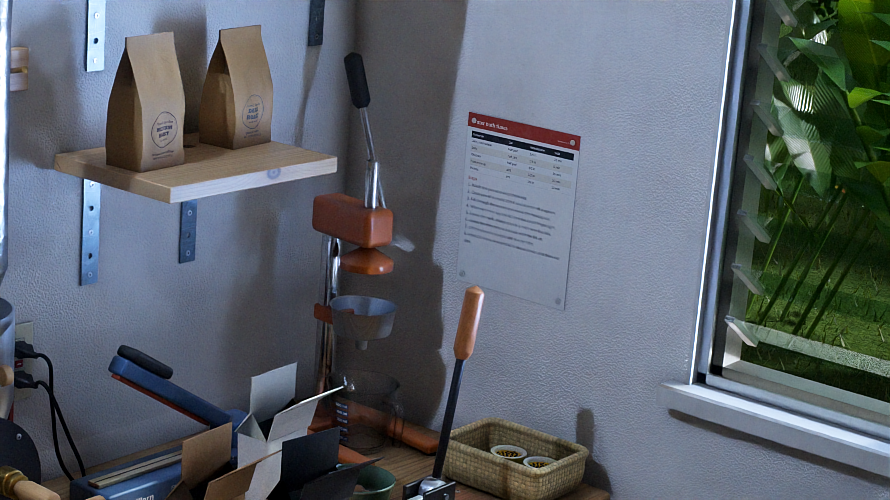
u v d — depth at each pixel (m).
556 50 2.906
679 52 2.770
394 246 3.175
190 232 2.946
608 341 2.932
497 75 2.984
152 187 2.579
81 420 2.857
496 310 3.060
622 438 2.944
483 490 2.905
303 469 2.503
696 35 2.747
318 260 3.211
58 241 2.741
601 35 2.850
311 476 2.529
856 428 2.706
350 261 2.961
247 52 2.825
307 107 3.103
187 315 2.988
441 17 3.035
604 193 2.892
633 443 2.933
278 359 3.185
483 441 3.029
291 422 2.731
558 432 3.021
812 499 2.749
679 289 2.835
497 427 3.033
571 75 2.896
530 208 2.983
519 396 3.059
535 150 2.959
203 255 2.986
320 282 3.055
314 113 3.120
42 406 2.788
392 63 3.115
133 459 2.934
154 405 2.974
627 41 2.823
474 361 3.106
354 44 3.160
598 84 2.867
